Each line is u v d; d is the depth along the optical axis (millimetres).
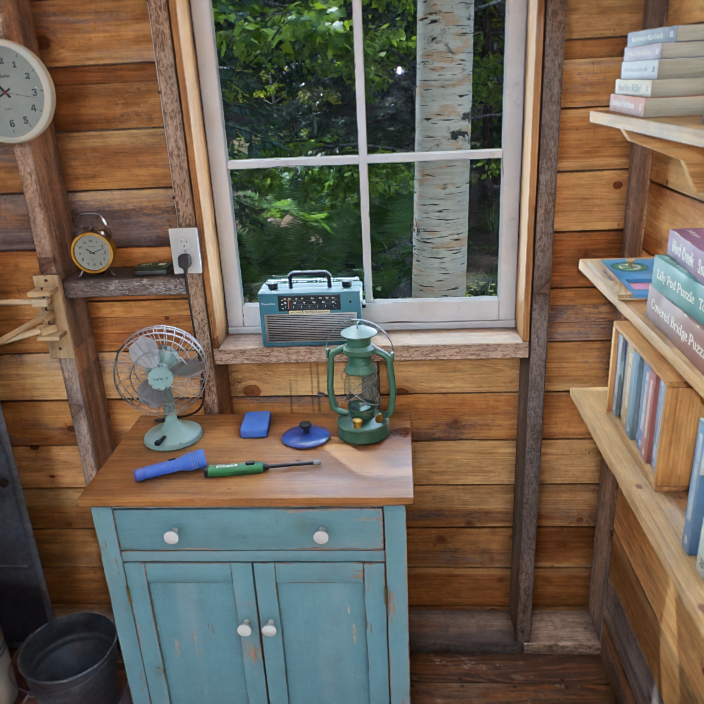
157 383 1661
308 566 1607
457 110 2935
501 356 1824
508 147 1747
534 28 1559
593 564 2198
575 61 1695
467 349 1823
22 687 2148
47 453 2195
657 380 1189
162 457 1717
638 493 1180
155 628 1703
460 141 2993
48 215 1783
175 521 1584
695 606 929
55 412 2139
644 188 1666
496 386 2019
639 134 1276
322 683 1744
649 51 1144
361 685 1739
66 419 2145
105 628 2085
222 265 1904
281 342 1857
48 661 2062
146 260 1944
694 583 970
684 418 1129
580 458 2087
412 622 2269
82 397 1949
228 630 1700
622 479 1223
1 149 1857
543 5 1525
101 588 2378
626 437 1340
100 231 1807
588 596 2267
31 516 2286
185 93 1637
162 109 1674
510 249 1840
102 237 1809
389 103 8770
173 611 1689
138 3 1707
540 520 2173
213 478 1614
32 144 1713
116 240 1928
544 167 1646
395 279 5484
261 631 1687
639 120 1093
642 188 1679
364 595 1637
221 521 1577
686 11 1411
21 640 2247
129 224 1910
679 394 1114
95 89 1786
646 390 1245
